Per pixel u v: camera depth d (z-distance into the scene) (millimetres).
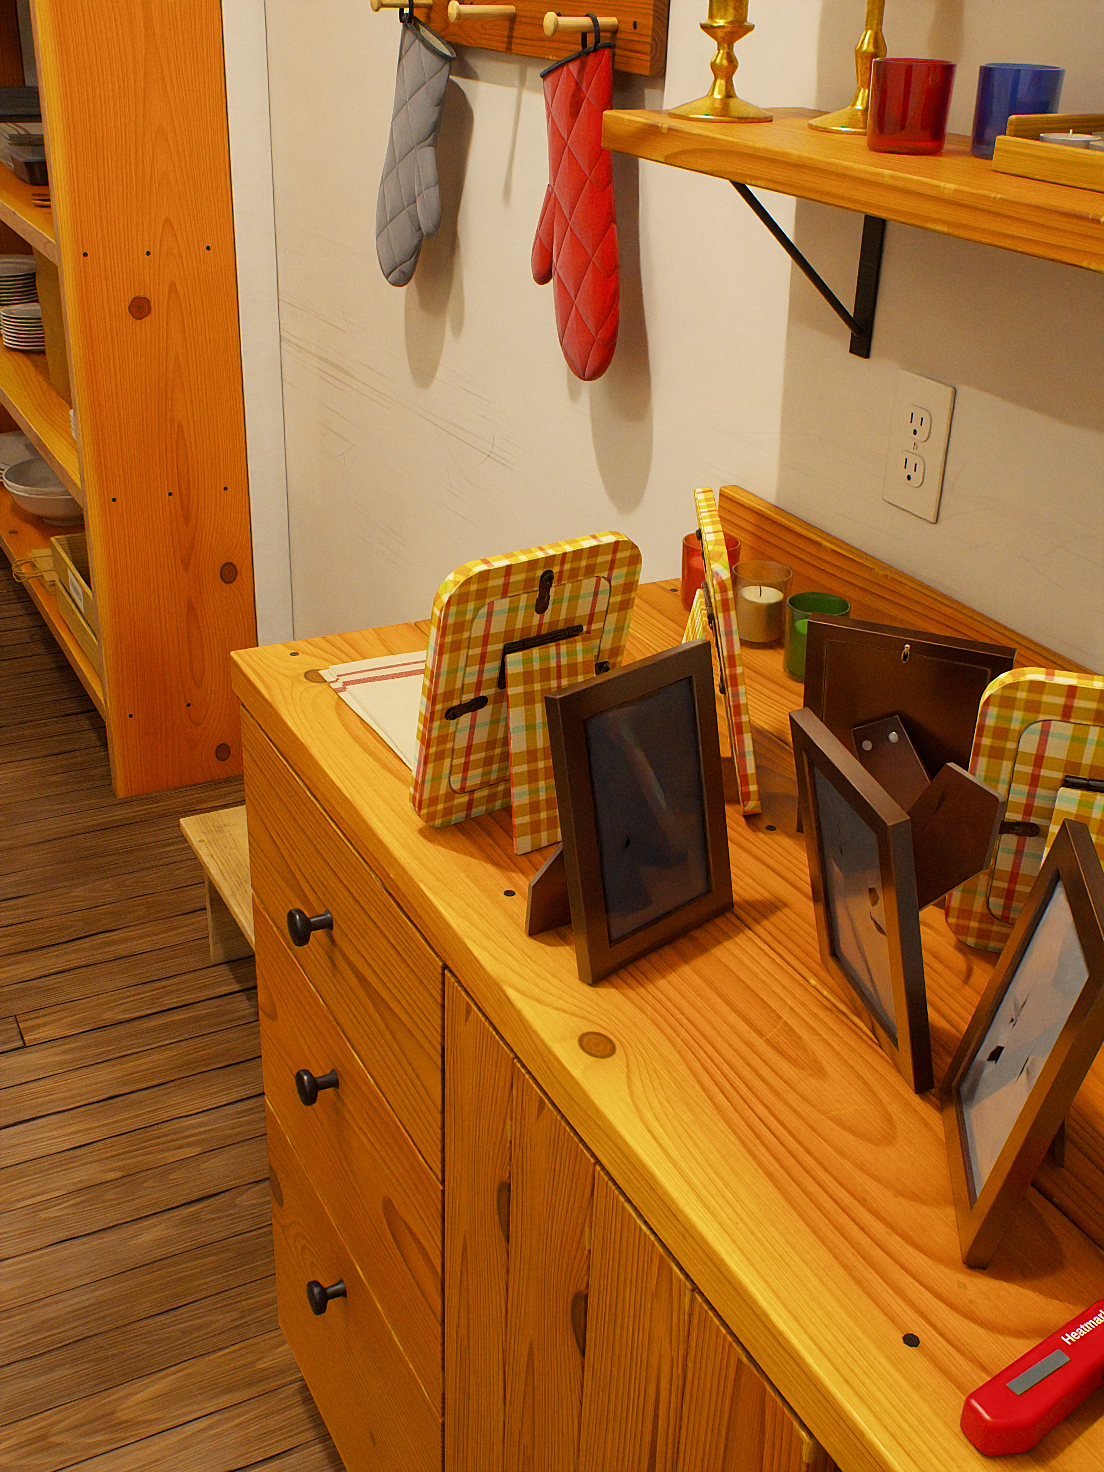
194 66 2522
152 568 2833
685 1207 806
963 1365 721
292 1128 1523
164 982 2477
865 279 1349
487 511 2133
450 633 1032
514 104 1857
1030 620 1255
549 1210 971
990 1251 768
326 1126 1408
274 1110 1585
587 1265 935
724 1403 806
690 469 1660
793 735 916
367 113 2249
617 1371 922
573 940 1016
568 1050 916
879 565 1389
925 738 1055
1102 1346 707
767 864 1107
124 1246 1982
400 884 1105
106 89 2476
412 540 2393
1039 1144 736
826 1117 871
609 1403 942
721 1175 827
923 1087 889
